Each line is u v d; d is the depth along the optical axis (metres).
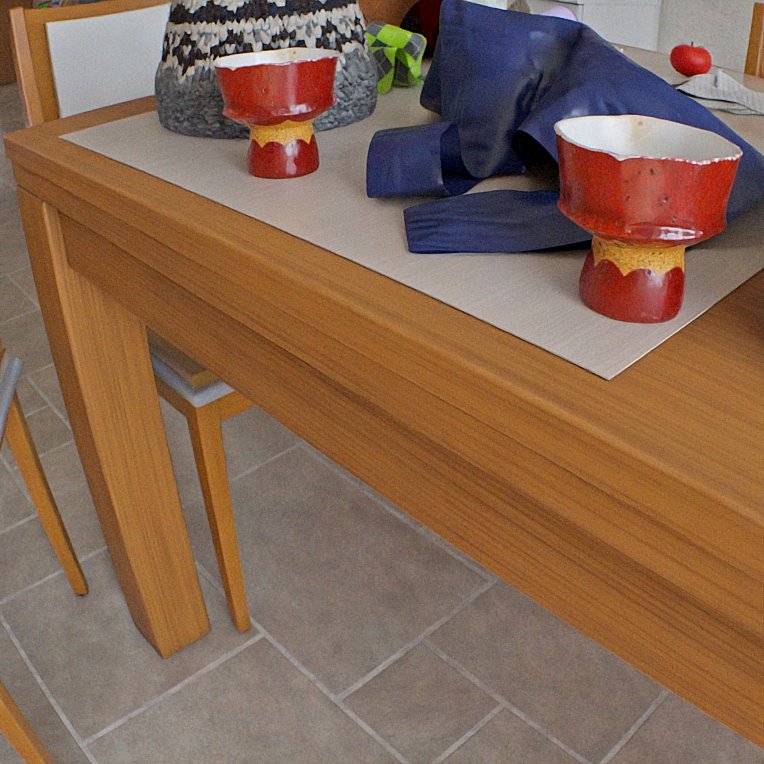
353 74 0.601
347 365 0.383
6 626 1.089
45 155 0.601
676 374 0.305
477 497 0.372
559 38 0.492
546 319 0.340
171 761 0.916
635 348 0.319
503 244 0.399
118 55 1.067
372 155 0.461
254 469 1.434
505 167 0.505
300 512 1.335
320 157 0.547
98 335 0.771
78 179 0.556
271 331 0.426
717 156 0.323
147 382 0.842
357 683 1.038
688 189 0.286
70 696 0.990
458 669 1.058
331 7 0.575
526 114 0.503
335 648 1.089
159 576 0.979
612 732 0.956
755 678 0.279
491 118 0.502
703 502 0.248
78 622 1.109
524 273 0.380
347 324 0.362
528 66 0.496
